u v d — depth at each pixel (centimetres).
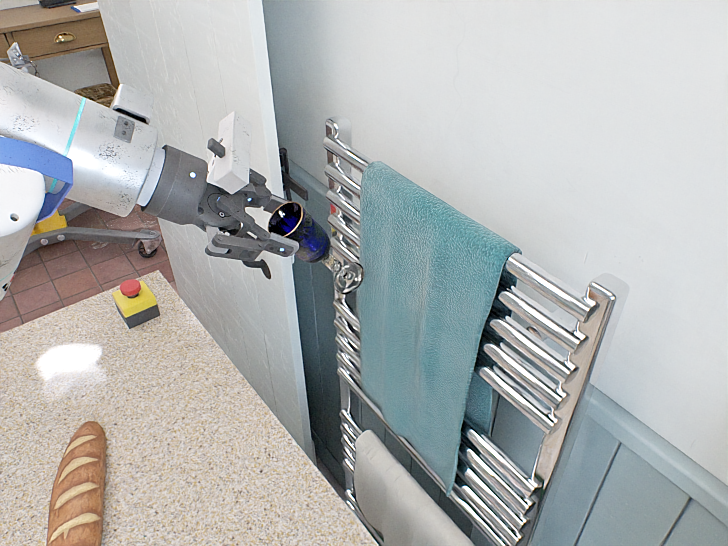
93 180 54.7
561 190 64.8
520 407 65.2
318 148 107.5
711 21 46.0
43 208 57.4
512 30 62.0
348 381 106.0
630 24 51.4
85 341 117.9
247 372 159.2
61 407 105.1
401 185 68.4
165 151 60.1
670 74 50.2
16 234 48.2
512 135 67.6
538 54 60.4
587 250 65.0
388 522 112.0
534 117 64.0
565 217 65.8
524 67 62.5
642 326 62.8
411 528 105.8
